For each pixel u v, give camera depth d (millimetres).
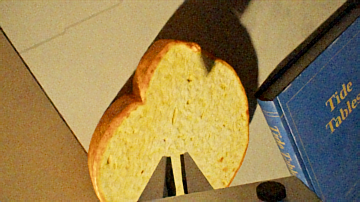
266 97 250
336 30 277
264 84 260
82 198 197
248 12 233
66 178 189
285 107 247
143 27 192
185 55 188
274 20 248
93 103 187
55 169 184
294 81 245
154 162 194
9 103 163
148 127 186
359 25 273
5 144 167
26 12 158
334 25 285
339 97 283
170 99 189
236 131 225
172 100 190
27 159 174
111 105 191
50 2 163
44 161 180
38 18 161
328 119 282
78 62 177
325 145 289
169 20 201
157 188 110
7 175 171
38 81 169
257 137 271
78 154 189
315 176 293
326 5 277
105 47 183
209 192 68
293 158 273
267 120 261
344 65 275
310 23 271
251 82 251
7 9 154
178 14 203
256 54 247
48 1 162
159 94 184
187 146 205
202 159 214
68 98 179
